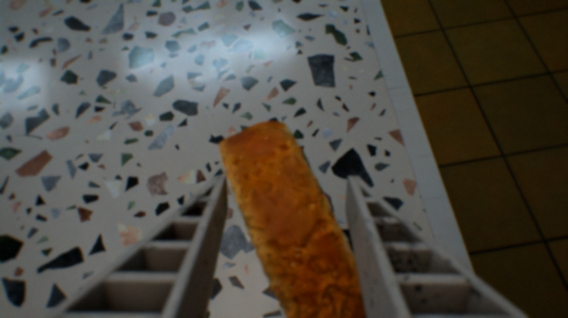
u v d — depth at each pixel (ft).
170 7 2.243
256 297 1.482
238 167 0.505
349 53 2.003
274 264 0.446
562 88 5.310
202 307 0.368
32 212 1.704
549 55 5.577
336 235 0.459
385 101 1.854
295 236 0.451
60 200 1.722
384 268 0.330
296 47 2.044
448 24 5.968
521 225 4.492
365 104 1.853
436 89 5.431
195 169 1.751
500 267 4.295
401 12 6.143
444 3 6.174
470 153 4.951
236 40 2.094
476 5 6.111
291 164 0.483
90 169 1.785
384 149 1.737
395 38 5.904
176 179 1.734
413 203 1.614
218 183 0.487
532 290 4.168
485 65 5.567
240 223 1.621
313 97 1.891
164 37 2.137
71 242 1.630
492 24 5.911
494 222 4.528
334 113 1.841
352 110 1.842
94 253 1.602
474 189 4.727
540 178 4.739
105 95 1.977
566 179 4.712
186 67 2.029
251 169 0.495
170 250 0.360
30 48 2.163
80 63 2.088
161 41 2.125
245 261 1.548
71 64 2.089
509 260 4.323
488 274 4.270
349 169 1.703
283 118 1.846
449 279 0.319
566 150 4.886
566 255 4.310
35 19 2.268
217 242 0.447
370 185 1.663
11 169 1.811
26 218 1.693
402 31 5.960
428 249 0.358
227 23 2.156
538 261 4.300
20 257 1.614
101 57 2.099
